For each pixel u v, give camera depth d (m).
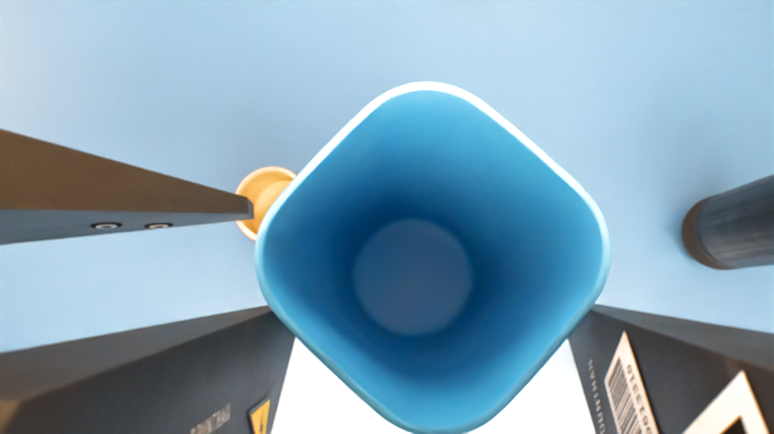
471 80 0.509
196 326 0.093
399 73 0.515
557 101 0.501
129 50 0.537
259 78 0.524
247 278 0.497
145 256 0.506
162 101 0.527
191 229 0.507
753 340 0.072
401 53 0.518
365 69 0.518
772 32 0.497
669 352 0.076
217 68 0.528
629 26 0.506
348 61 0.520
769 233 0.346
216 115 0.521
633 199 0.484
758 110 0.487
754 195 0.361
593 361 0.112
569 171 0.491
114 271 0.506
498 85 0.507
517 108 0.503
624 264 0.476
